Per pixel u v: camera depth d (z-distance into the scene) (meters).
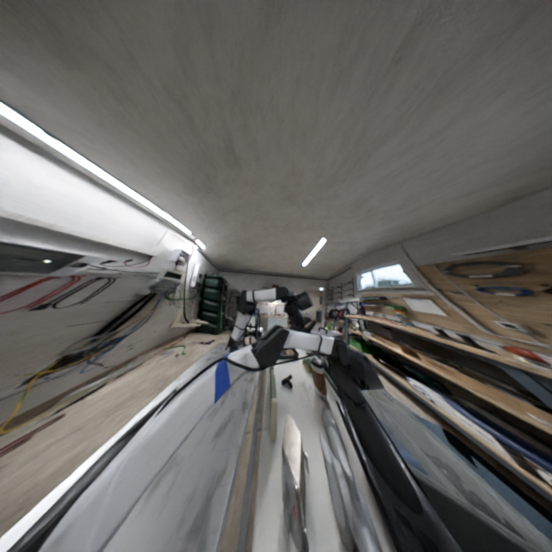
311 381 0.447
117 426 1.137
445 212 1.474
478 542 0.323
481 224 1.550
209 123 0.834
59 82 0.988
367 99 0.772
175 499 0.271
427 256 1.672
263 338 0.293
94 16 0.799
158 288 1.642
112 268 1.434
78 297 1.367
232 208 1.407
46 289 1.297
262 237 2.281
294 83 0.723
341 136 0.820
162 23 0.739
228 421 0.312
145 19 0.750
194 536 0.250
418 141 0.933
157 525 0.263
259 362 0.217
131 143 1.063
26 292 1.269
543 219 1.432
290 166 0.895
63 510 0.182
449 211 1.473
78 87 0.968
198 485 0.271
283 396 0.381
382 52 0.724
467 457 0.540
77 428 1.244
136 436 0.202
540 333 1.378
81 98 0.997
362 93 0.760
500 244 1.477
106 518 0.182
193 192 1.199
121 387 1.448
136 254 1.526
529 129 1.064
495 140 1.056
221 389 0.207
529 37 0.824
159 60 0.787
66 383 1.511
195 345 1.863
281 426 0.332
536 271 1.387
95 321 1.450
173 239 1.833
